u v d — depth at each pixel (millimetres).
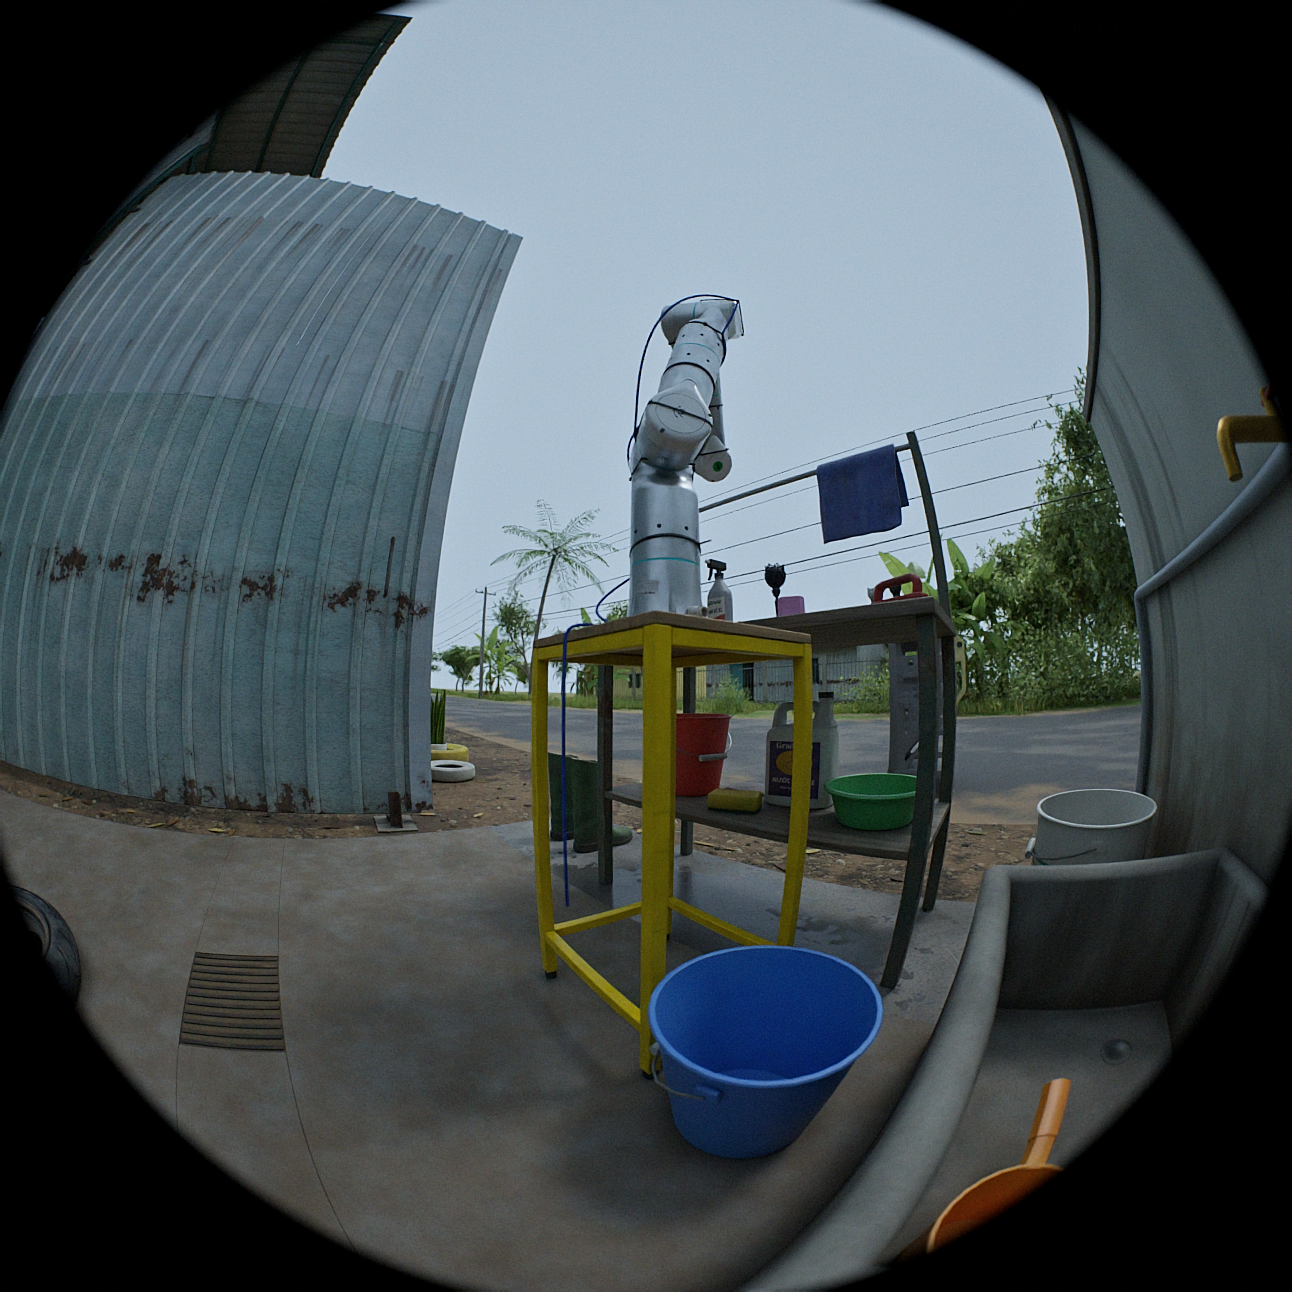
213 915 482
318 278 1240
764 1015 434
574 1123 296
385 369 1602
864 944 732
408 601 1692
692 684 1552
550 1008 578
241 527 1176
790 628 829
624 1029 530
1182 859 141
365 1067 302
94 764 571
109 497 662
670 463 717
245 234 801
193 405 933
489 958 724
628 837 1623
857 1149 186
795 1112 217
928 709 620
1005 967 304
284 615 1323
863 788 932
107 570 694
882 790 908
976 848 1106
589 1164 219
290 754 1282
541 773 737
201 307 798
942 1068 117
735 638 562
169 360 758
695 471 1080
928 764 606
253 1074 160
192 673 1014
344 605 1505
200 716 1022
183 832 771
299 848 1040
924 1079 119
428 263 1678
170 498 922
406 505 1707
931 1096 97
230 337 989
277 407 1250
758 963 464
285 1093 165
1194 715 252
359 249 1380
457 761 2786
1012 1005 267
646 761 475
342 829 1345
